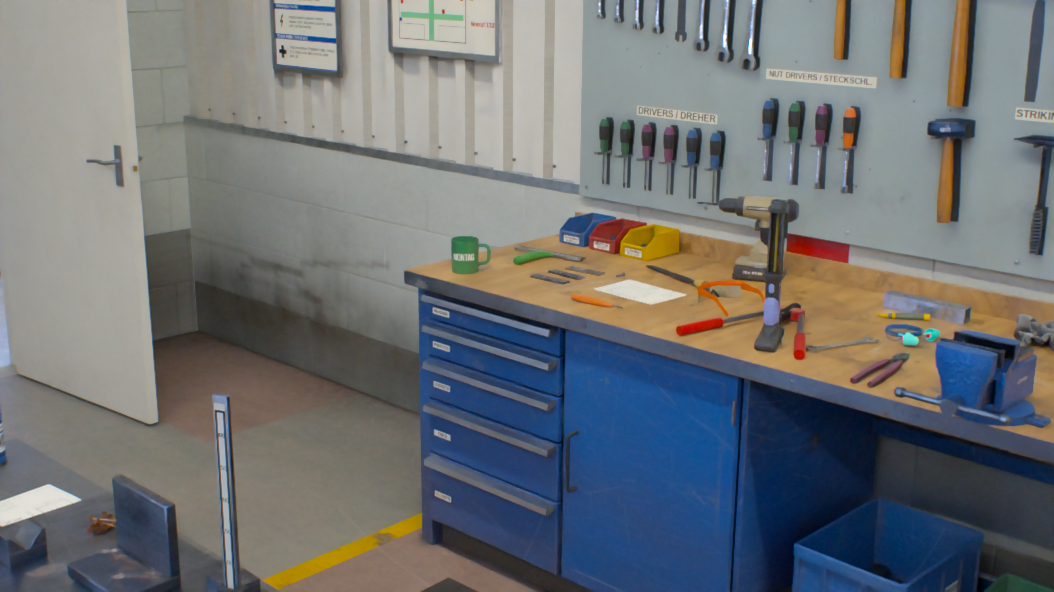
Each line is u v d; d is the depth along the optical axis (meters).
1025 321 2.989
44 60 4.704
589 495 3.308
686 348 2.946
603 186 4.015
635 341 3.051
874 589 2.864
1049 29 2.964
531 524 3.490
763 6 3.485
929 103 3.204
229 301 5.723
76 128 4.665
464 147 4.461
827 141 3.427
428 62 4.507
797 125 3.448
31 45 4.738
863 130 3.347
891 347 2.936
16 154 4.968
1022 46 3.015
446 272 3.581
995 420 2.310
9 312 5.373
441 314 3.584
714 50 3.624
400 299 4.868
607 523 3.281
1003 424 2.298
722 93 3.634
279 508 4.086
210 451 4.542
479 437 3.573
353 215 4.971
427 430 3.751
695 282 3.435
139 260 4.607
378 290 4.952
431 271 3.591
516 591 3.572
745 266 3.509
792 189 3.533
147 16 5.471
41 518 2.016
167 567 1.791
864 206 3.388
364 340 5.076
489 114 4.388
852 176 3.395
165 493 4.191
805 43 3.417
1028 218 3.085
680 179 3.798
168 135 5.657
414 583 3.612
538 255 3.729
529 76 4.222
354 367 5.158
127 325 4.725
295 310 5.374
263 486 4.252
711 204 3.539
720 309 3.235
